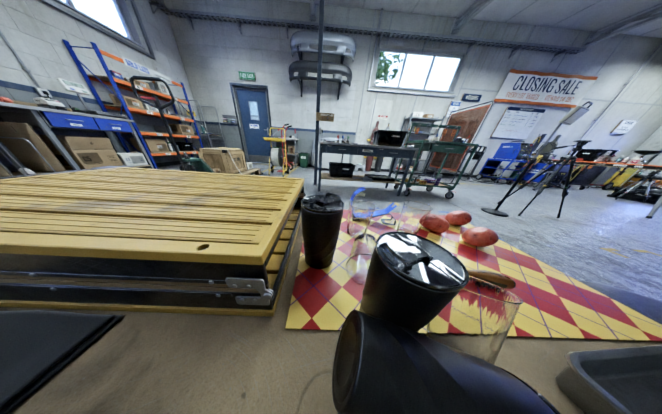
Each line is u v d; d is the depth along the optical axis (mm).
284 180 484
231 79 3868
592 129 4415
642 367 180
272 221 227
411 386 93
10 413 132
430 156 4639
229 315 217
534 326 228
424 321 140
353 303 243
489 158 4460
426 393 90
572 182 4083
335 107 4165
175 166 3485
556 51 3520
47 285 187
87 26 2224
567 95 3971
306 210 239
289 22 3237
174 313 215
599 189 4489
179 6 3252
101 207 231
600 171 3922
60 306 206
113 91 2533
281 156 3195
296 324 210
